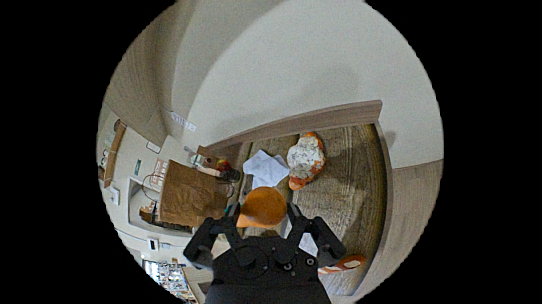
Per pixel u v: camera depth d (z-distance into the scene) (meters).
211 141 0.721
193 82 0.215
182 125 0.534
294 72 0.174
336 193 0.194
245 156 0.482
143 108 0.175
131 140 0.570
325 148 0.263
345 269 0.064
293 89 0.219
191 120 0.451
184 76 0.187
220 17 0.059
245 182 0.404
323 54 0.117
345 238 0.125
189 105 0.327
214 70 0.184
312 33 0.085
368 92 0.141
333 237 0.056
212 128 0.504
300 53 0.130
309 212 0.213
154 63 0.094
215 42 0.112
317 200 0.216
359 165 0.183
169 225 1.422
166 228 1.214
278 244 0.060
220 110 0.346
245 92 0.254
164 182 0.212
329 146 0.257
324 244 0.055
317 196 0.221
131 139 0.569
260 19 0.073
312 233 0.083
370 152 0.172
